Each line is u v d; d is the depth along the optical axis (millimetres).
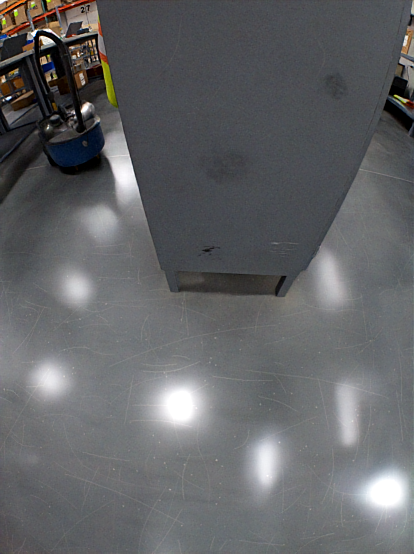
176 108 331
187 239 608
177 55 257
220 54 252
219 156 402
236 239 591
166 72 280
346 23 174
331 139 336
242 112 326
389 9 129
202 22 214
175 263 705
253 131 352
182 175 444
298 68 251
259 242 591
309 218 501
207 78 285
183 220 551
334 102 281
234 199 484
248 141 369
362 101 265
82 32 1748
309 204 468
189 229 575
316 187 428
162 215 542
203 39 235
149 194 491
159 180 458
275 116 323
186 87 300
